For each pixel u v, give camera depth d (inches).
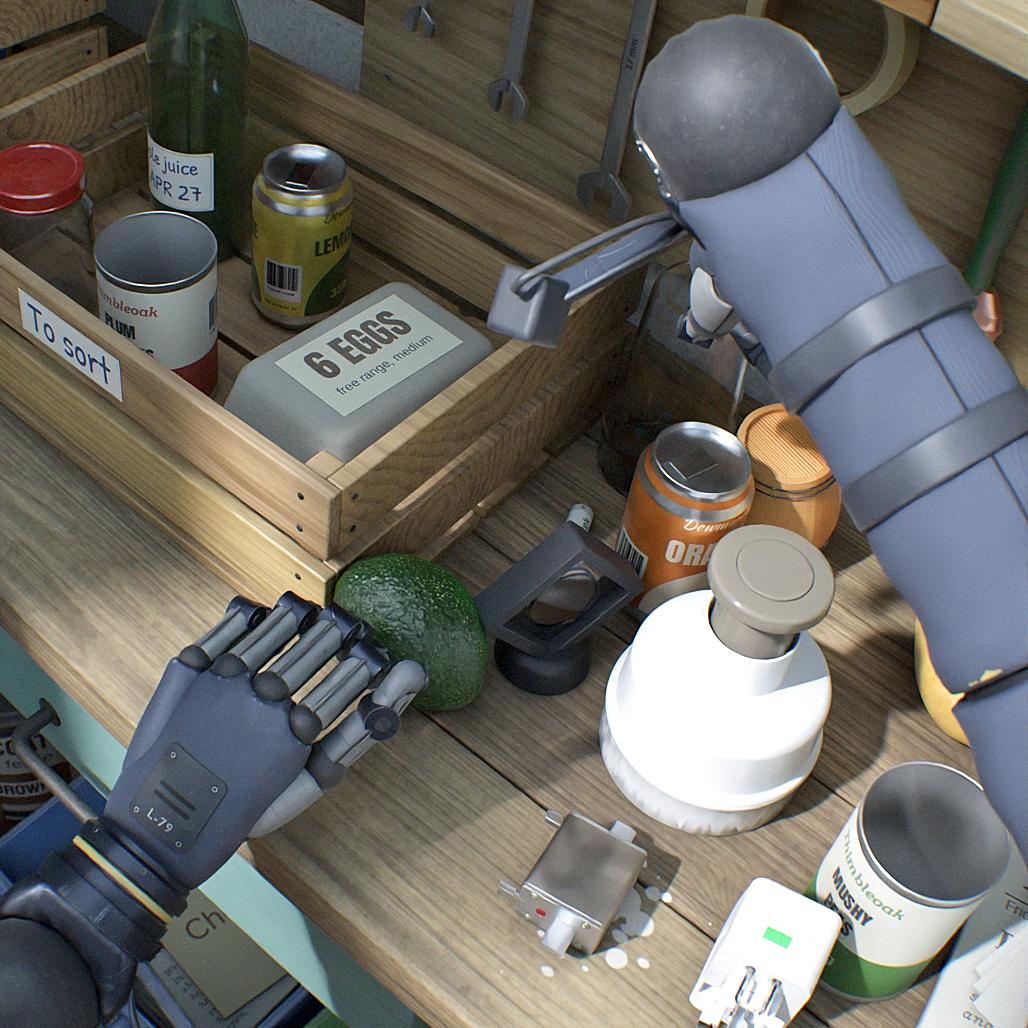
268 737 23.20
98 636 29.77
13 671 34.87
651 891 26.88
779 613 24.57
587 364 33.55
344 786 27.82
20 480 32.72
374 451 27.34
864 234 16.97
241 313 37.33
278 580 29.28
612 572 28.62
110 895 22.50
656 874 27.05
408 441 27.73
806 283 17.09
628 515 30.05
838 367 17.01
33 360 31.76
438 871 26.67
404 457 27.97
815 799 28.61
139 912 22.66
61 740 34.97
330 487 26.54
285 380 31.55
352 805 27.52
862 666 31.28
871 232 16.98
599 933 24.96
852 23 30.20
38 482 32.73
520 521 33.44
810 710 26.65
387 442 27.55
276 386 31.38
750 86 17.37
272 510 27.94
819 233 17.00
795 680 26.96
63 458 33.37
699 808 27.05
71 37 40.92
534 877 25.48
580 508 33.11
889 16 28.07
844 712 30.31
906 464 16.58
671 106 17.89
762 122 17.44
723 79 17.49
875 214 17.03
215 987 53.20
